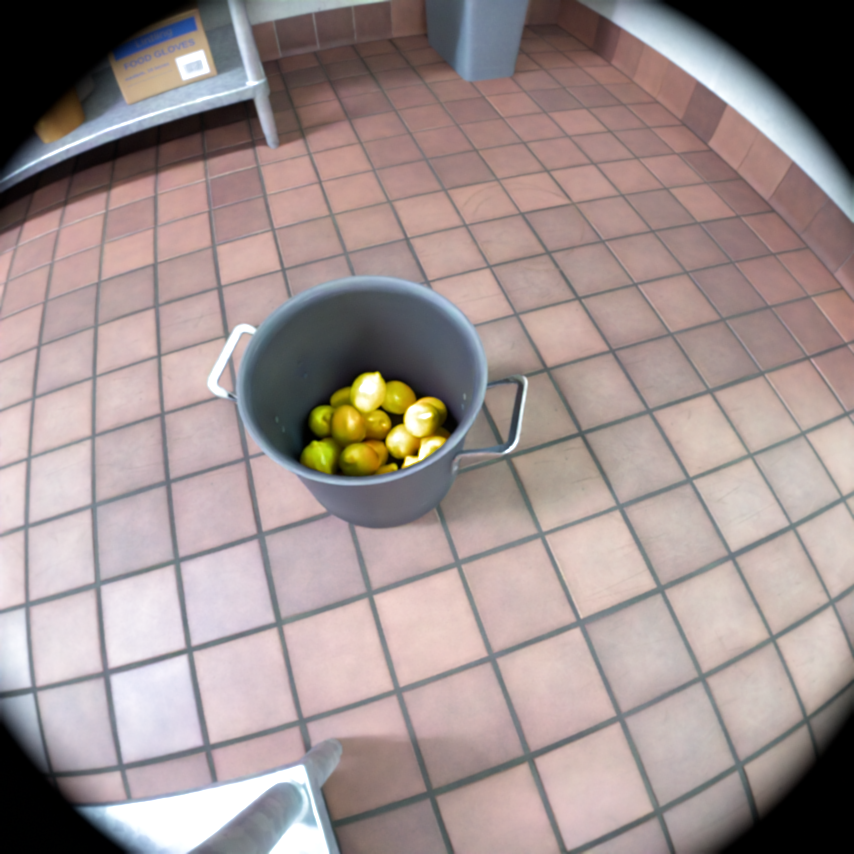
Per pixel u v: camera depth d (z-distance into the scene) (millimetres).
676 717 627
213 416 854
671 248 1048
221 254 1046
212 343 929
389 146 1228
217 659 670
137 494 788
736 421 842
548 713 637
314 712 640
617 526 758
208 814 383
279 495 785
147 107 1033
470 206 1107
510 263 1020
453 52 1391
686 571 723
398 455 756
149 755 606
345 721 635
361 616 699
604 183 1156
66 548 742
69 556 736
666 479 792
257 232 1078
